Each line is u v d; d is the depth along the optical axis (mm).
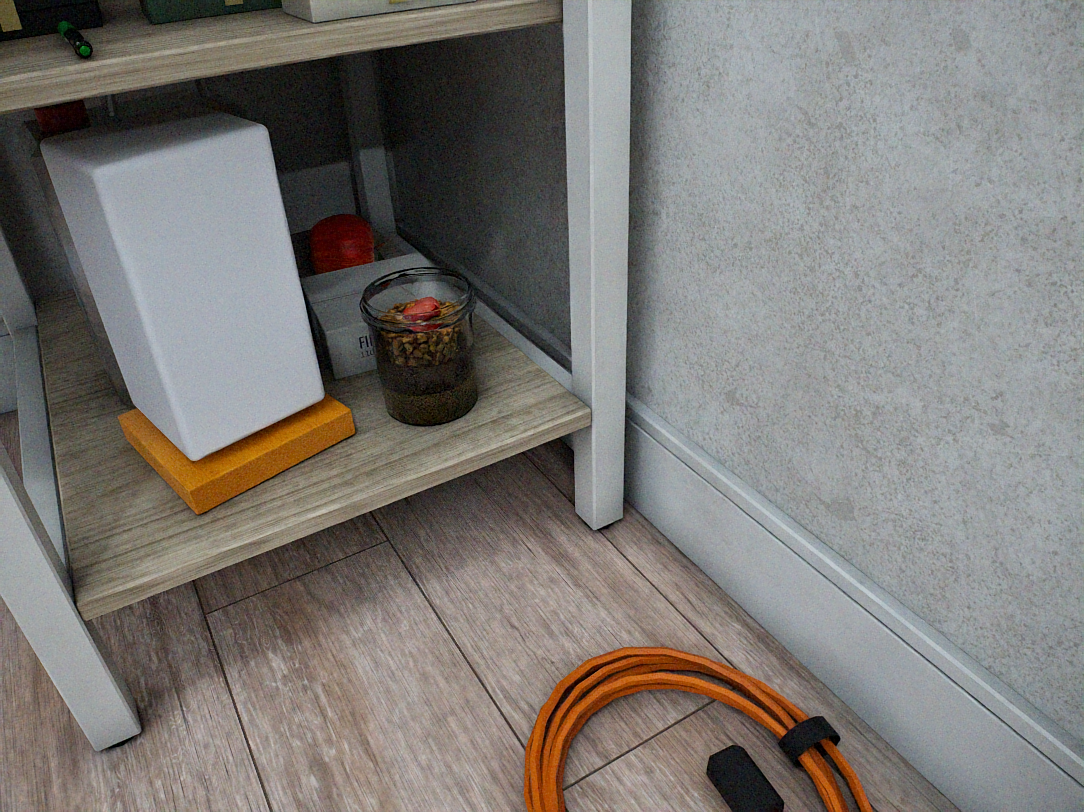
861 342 507
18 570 498
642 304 709
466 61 848
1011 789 491
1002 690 483
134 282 513
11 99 415
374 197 1068
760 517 635
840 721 602
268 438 635
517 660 664
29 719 628
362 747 602
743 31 507
